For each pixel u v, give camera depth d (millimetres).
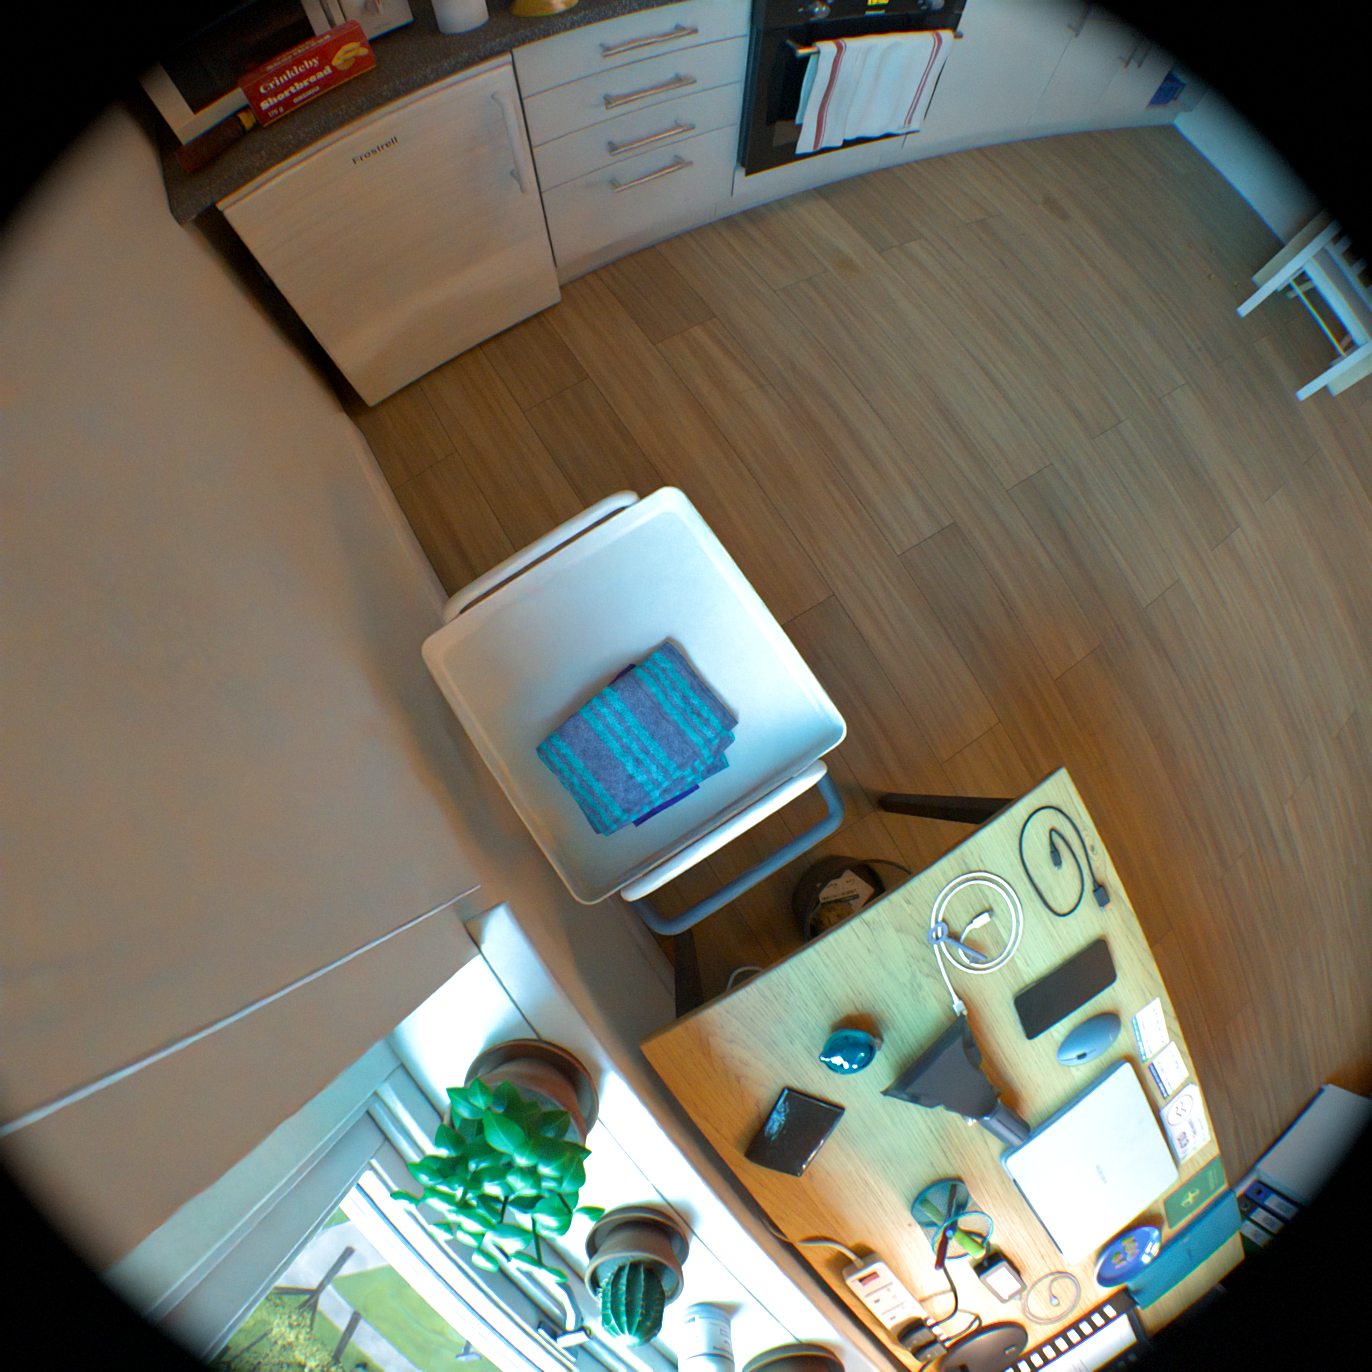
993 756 1551
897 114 1282
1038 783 819
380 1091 552
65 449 324
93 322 408
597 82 999
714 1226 579
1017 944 784
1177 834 1527
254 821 383
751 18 945
